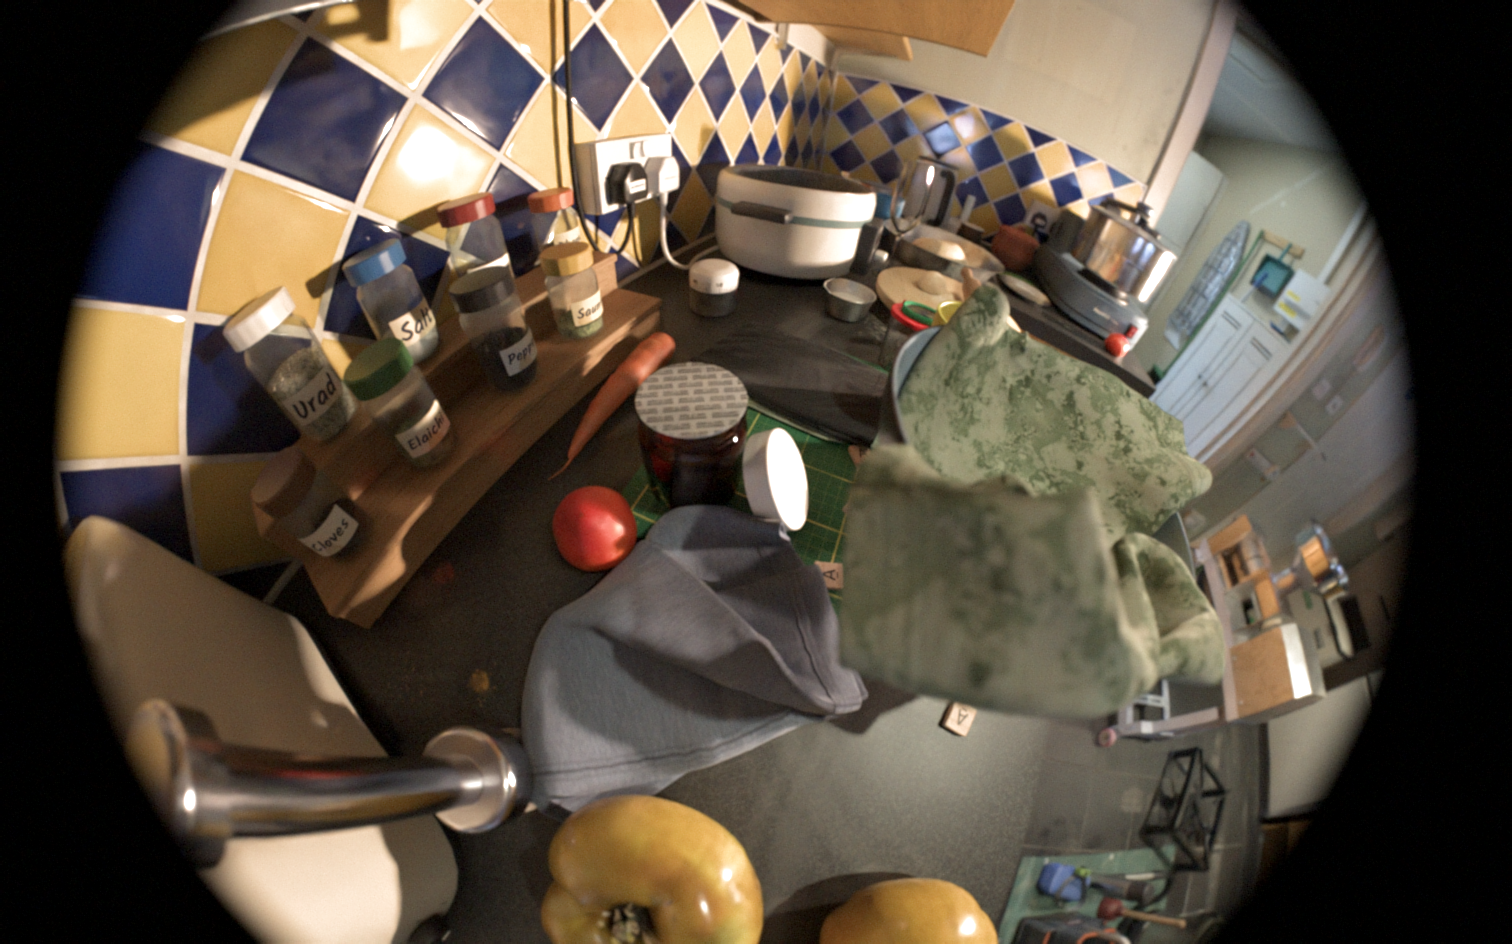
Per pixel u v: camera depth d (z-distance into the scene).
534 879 0.109
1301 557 0.301
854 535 0.083
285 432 0.167
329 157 0.117
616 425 0.323
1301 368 0.409
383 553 0.181
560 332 0.324
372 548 0.178
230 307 0.099
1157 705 0.700
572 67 0.239
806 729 0.183
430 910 0.063
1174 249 1.312
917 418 0.171
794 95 0.653
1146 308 1.682
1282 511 0.703
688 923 0.071
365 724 0.130
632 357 0.343
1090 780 0.662
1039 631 0.054
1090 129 0.544
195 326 0.078
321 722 0.098
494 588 0.219
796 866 0.129
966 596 0.064
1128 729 0.677
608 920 0.073
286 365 0.138
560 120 0.272
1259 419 0.627
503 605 0.213
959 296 0.504
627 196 0.354
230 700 0.052
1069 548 0.053
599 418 0.308
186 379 0.081
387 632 0.183
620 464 0.296
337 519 0.152
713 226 0.653
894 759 0.169
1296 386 0.442
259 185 0.083
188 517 0.093
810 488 0.290
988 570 0.062
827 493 0.288
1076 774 0.690
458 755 0.108
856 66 0.749
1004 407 0.194
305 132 0.091
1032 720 0.176
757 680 0.169
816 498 0.284
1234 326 0.855
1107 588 0.050
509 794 0.106
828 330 0.453
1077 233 0.666
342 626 0.175
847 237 0.463
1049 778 0.703
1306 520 0.593
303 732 0.081
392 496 0.205
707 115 0.460
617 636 0.173
